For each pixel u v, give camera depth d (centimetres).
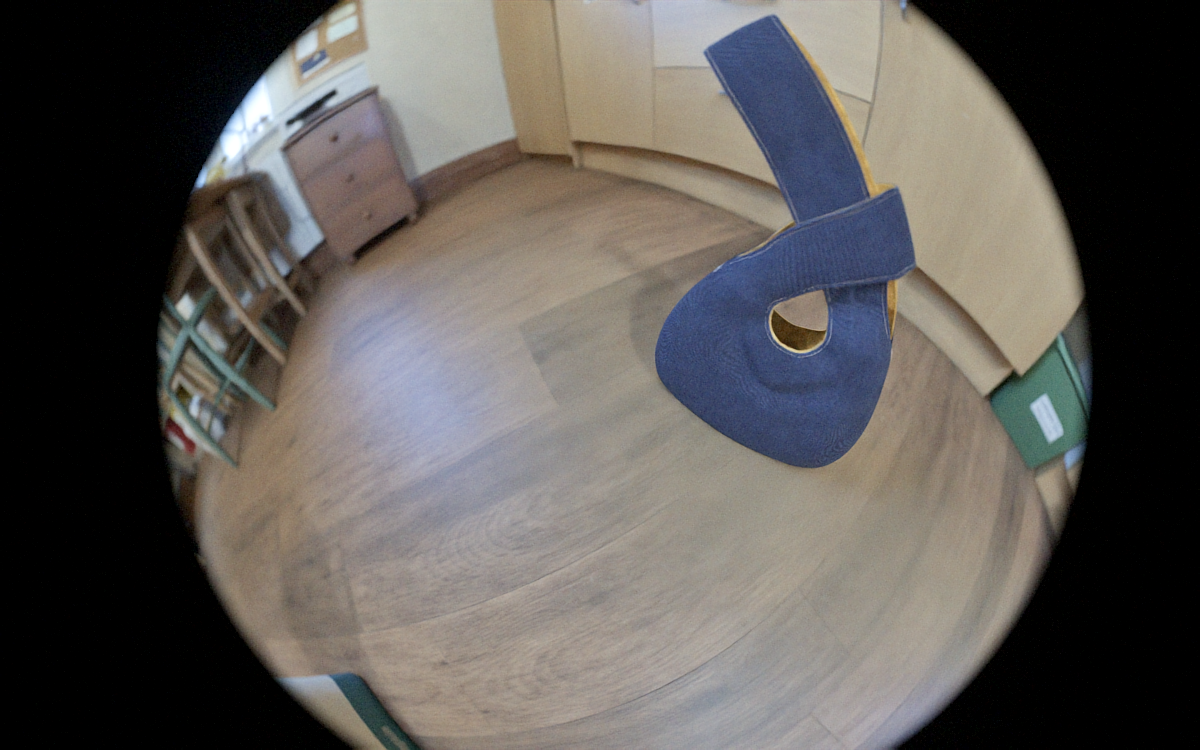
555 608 23.9
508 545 28.3
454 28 47.5
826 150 10.0
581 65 60.6
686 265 57.1
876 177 32.6
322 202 52.6
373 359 47.4
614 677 18.6
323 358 49.8
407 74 54.7
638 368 42.4
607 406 39.0
